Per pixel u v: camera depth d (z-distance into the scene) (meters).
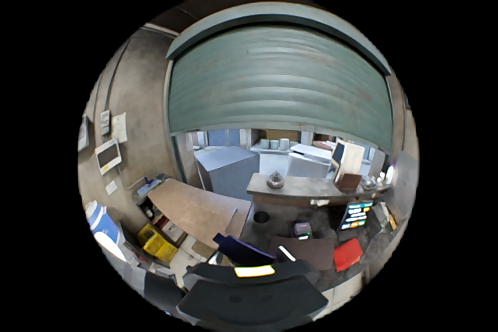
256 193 0.377
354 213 0.200
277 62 0.342
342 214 0.332
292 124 0.458
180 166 0.991
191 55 0.403
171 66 0.430
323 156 1.127
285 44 0.254
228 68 0.424
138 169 0.557
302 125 0.443
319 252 0.166
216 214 0.473
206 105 0.561
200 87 0.519
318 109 0.391
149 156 0.710
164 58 0.344
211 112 0.572
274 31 0.196
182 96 0.580
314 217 0.393
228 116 0.562
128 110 0.286
